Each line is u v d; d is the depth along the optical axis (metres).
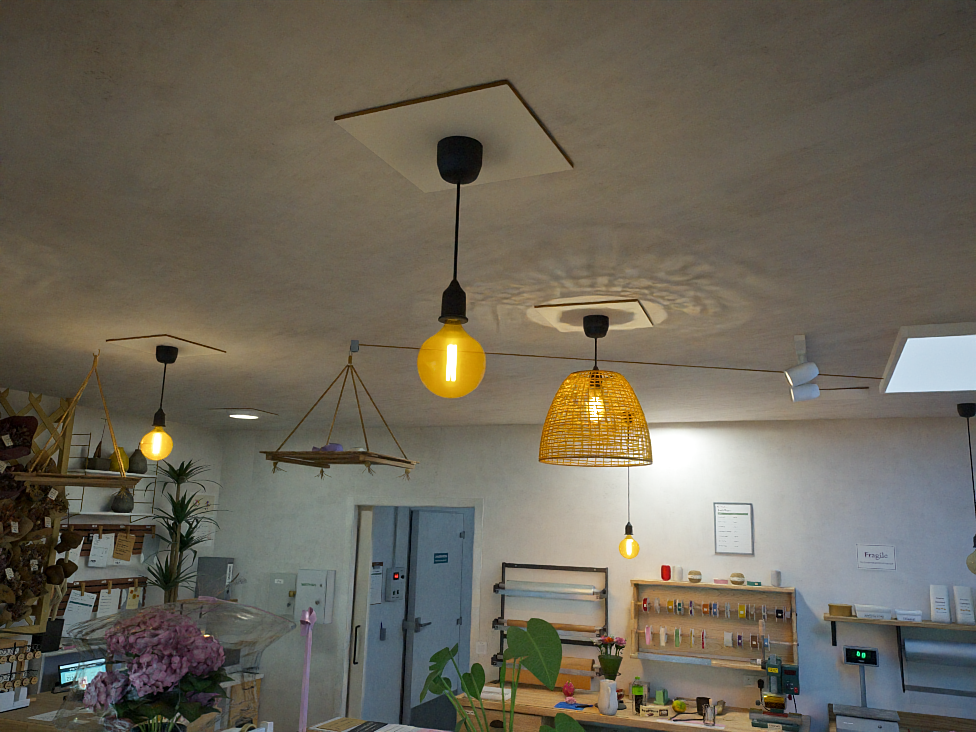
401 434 6.121
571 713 4.624
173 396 4.904
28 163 1.684
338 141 1.538
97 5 1.154
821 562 4.873
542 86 1.324
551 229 1.957
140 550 5.855
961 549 4.617
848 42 1.185
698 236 1.975
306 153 1.593
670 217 1.860
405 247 2.118
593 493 5.477
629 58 1.239
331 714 5.904
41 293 2.680
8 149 1.622
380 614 6.491
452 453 5.930
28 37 1.238
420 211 1.870
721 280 2.314
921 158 1.539
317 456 2.975
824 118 1.401
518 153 1.544
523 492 5.667
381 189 1.753
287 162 1.636
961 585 4.585
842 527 4.866
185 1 1.138
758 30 1.162
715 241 2.005
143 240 2.130
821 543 4.892
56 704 4.247
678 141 1.497
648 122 1.431
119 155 1.631
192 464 6.076
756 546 5.026
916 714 4.535
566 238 2.015
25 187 1.809
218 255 2.232
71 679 5.051
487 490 5.772
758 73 1.270
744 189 1.698
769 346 3.112
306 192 1.782
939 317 2.634
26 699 4.168
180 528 5.889
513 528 5.645
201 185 1.764
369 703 6.281
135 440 5.882
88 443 5.507
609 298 2.529
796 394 3.456
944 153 1.517
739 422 5.204
